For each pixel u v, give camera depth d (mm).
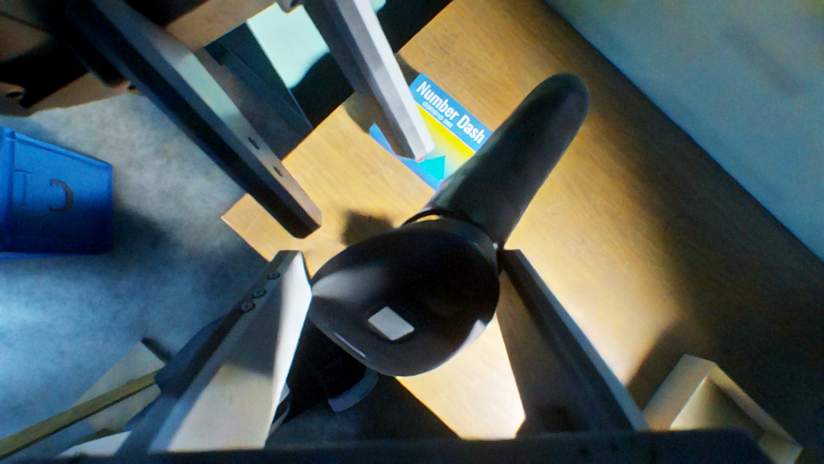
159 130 1132
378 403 1118
